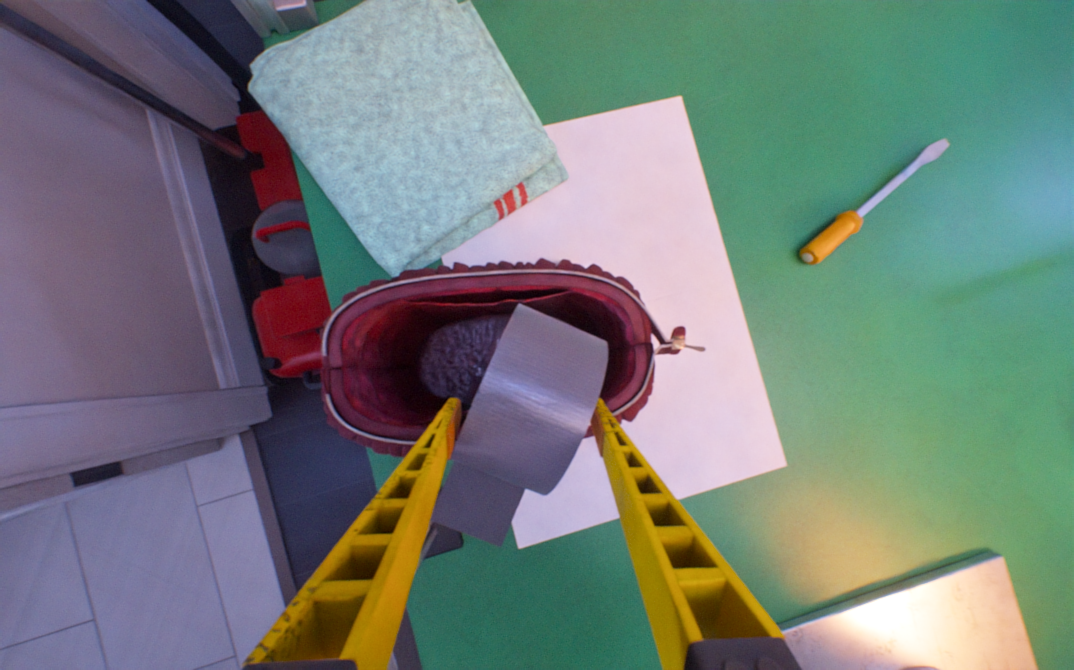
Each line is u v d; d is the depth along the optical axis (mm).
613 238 427
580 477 412
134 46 834
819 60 456
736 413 427
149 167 923
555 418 158
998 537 442
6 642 1003
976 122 466
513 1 433
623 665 406
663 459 419
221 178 1098
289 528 1065
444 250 405
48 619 1012
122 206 824
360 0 420
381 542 97
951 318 451
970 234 458
